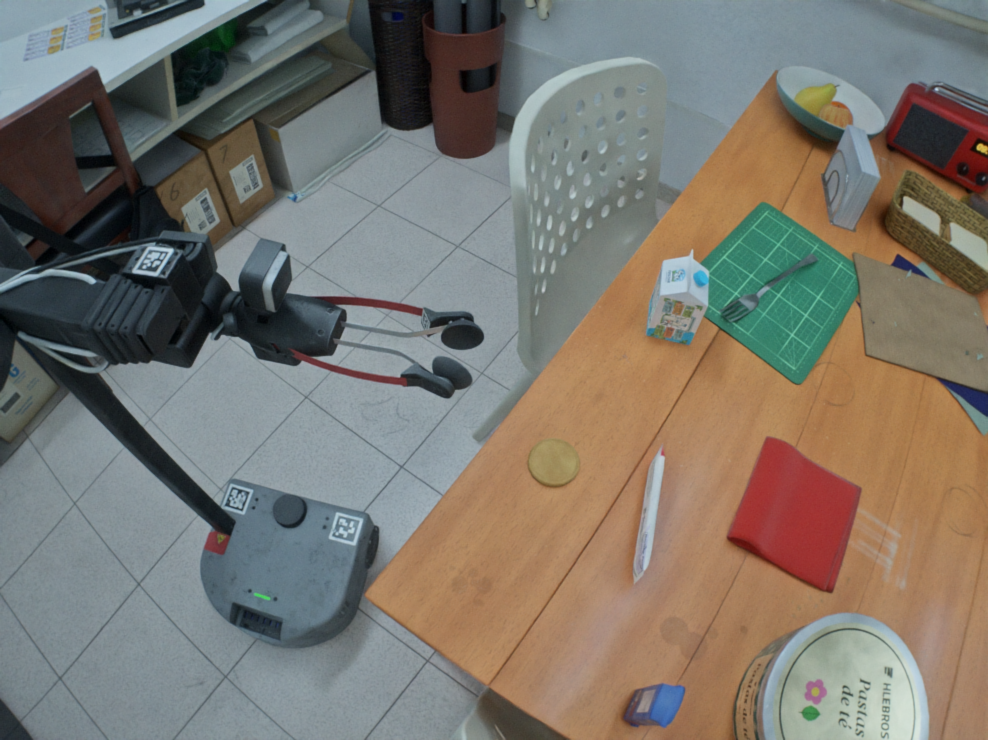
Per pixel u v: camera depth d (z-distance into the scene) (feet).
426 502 4.677
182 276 1.537
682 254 2.835
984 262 2.781
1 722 3.260
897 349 2.559
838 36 4.023
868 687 1.538
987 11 3.268
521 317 3.282
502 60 6.455
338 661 3.988
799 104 3.475
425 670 3.987
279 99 5.817
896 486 2.194
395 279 5.874
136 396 5.094
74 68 3.614
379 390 5.203
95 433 4.866
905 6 3.419
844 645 1.619
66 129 3.285
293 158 6.191
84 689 3.656
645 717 1.489
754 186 3.159
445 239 6.178
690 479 2.217
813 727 1.484
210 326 1.775
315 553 3.901
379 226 6.269
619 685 1.814
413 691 3.900
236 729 3.643
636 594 1.983
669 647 1.882
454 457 4.888
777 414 2.374
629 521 2.127
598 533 2.102
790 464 2.204
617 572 2.026
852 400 2.418
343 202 6.473
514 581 2.005
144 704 3.656
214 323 1.814
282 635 3.611
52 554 4.214
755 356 2.527
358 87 6.349
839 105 3.296
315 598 3.735
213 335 1.812
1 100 3.394
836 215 3.002
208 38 4.979
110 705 3.617
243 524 3.981
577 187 3.502
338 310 1.827
